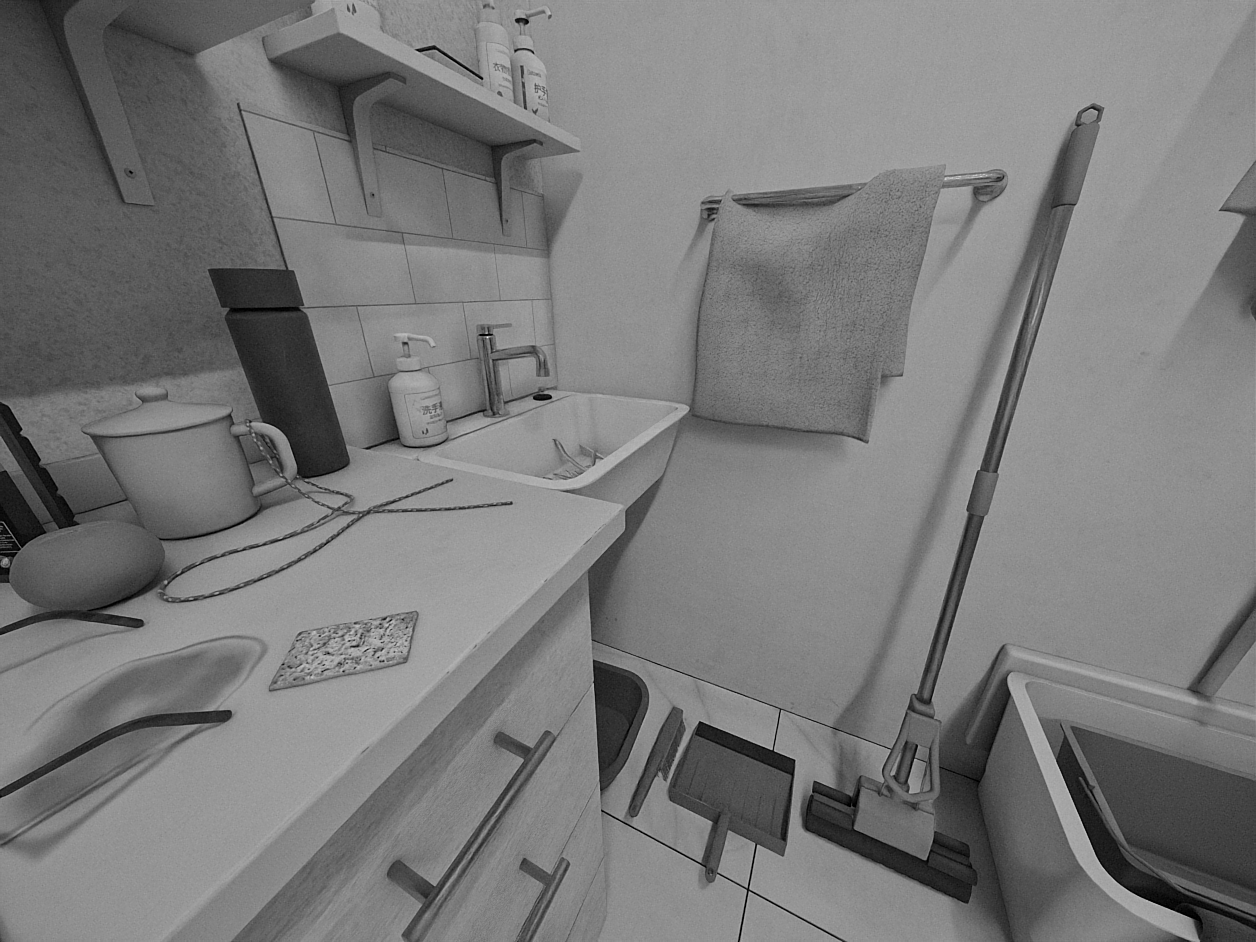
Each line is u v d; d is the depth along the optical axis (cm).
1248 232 54.9
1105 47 54.4
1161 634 74.3
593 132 83.6
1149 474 67.4
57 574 26.1
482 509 41.4
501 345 88.2
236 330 41.8
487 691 32.9
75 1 33.2
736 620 112.2
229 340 49.6
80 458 40.4
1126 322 62.4
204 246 46.4
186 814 17.4
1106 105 56.0
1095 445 68.9
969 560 70.1
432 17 64.4
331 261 57.2
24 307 37.0
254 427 38.2
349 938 25.1
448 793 30.8
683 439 99.6
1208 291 58.1
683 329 90.2
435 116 64.2
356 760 19.5
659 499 108.6
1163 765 70.0
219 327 48.6
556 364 106.9
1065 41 55.5
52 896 15.0
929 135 64.0
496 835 37.5
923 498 82.5
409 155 64.2
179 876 15.5
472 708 31.6
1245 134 52.3
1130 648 77.1
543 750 33.7
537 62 72.7
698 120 75.6
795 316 73.3
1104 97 55.8
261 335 42.1
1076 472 71.2
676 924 77.3
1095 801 62.5
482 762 33.9
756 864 85.3
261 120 48.4
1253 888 69.7
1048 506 74.5
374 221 61.3
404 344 62.8
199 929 14.9
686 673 127.3
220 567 32.9
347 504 42.5
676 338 91.6
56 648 25.5
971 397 73.5
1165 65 52.9
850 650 101.2
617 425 97.0
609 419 97.6
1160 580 71.7
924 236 66.0
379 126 60.3
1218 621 70.4
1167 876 54.9
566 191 90.0
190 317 46.4
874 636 97.3
